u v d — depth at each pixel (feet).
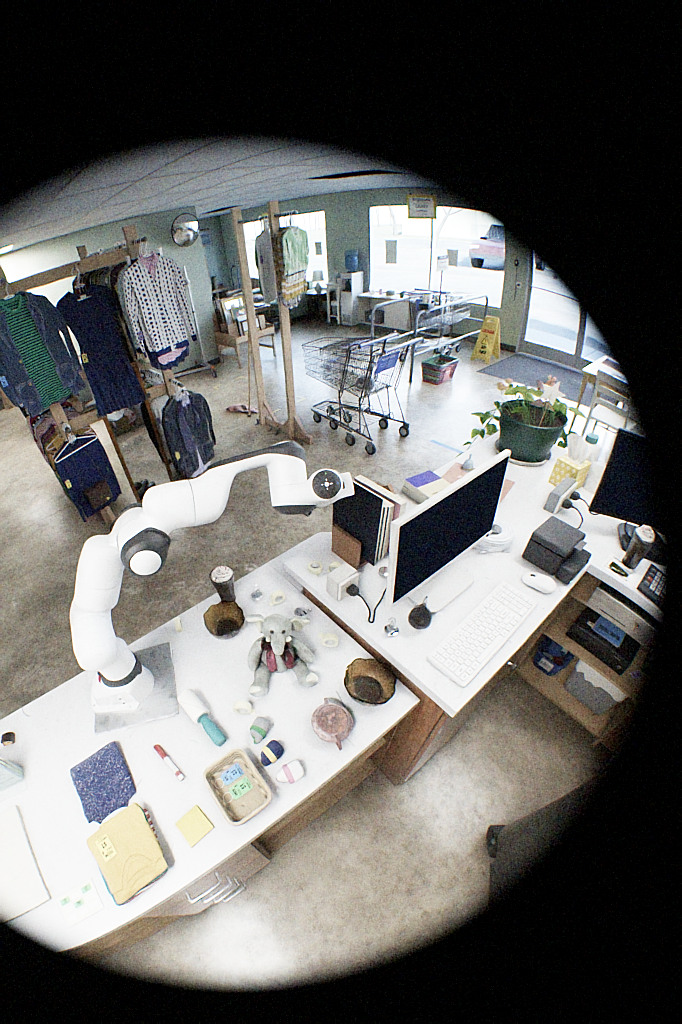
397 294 20.663
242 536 10.012
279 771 3.214
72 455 9.150
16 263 13.822
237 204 20.478
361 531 4.378
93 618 3.254
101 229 14.772
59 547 11.030
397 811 5.080
